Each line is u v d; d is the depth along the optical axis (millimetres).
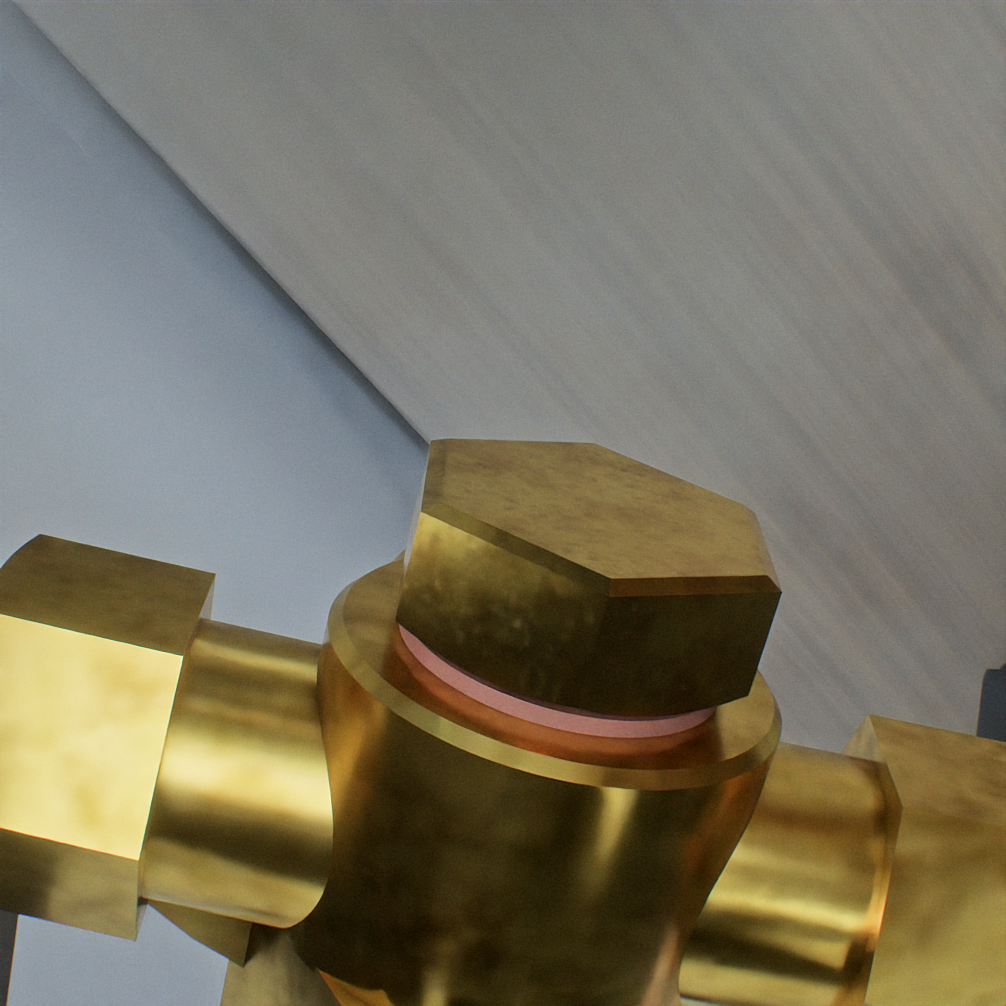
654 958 92
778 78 278
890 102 276
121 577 98
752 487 337
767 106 282
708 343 317
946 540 334
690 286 310
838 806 97
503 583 86
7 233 298
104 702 90
